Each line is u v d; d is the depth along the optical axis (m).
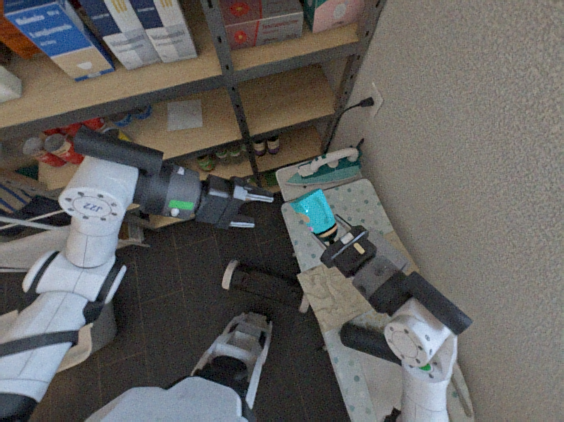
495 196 0.465
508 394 0.584
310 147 1.331
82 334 1.467
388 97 0.690
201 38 0.669
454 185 0.554
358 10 0.659
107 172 0.286
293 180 0.824
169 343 1.455
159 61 0.641
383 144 0.786
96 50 0.568
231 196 0.369
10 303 1.527
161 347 1.448
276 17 0.599
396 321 0.336
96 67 0.603
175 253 1.630
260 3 0.614
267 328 0.992
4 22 0.558
